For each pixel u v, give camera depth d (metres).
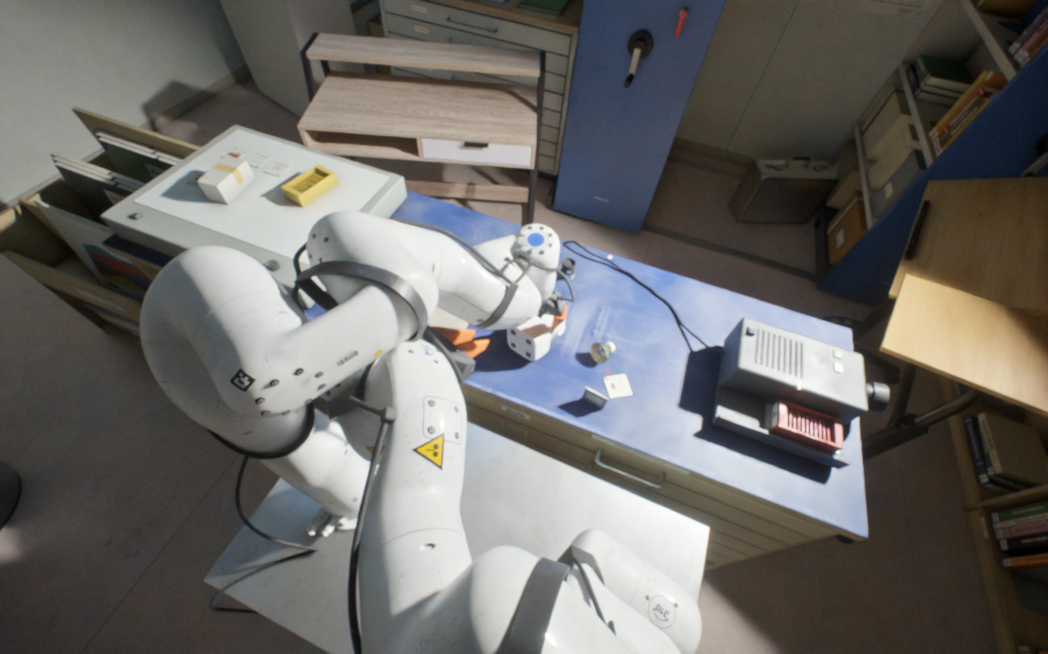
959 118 1.686
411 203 1.232
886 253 2.044
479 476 0.868
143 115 2.699
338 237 0.398
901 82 2.330
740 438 0.887
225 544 1.493
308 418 0.527
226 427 0.425
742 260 2.471
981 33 1.705
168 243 1.000
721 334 1.038
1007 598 1.487
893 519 1.692
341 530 0.795
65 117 2.354
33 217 1.551
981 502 1.670
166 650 1.321
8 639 1.312
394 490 0.346
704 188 2.836
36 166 2.309
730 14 2.413
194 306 0.349
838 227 2.366
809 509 0.815
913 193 1.810
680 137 3.024
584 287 1.094
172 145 1.494
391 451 0.358
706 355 1.000
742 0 2.349
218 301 0.347
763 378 0.854
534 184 2.070
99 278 1.599
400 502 0.341
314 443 0.576
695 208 2.711
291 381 0.342
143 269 1.167
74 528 1.490
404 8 2.237
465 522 0.817
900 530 1.670
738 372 0.867
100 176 1.435
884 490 1.756
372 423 0.441
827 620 1.482
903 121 2.144
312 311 0.997
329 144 1.842
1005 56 1.531
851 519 0.809
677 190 2.804
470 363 0.619
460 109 1.870
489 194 2.516
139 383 1.807
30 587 1.388
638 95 1.909
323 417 0.616
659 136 2.012
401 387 0.389
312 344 0.341
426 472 0.359
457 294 0.535
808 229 2.667
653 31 1.707
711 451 0.867
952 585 1.571
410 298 0.381
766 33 2.419
